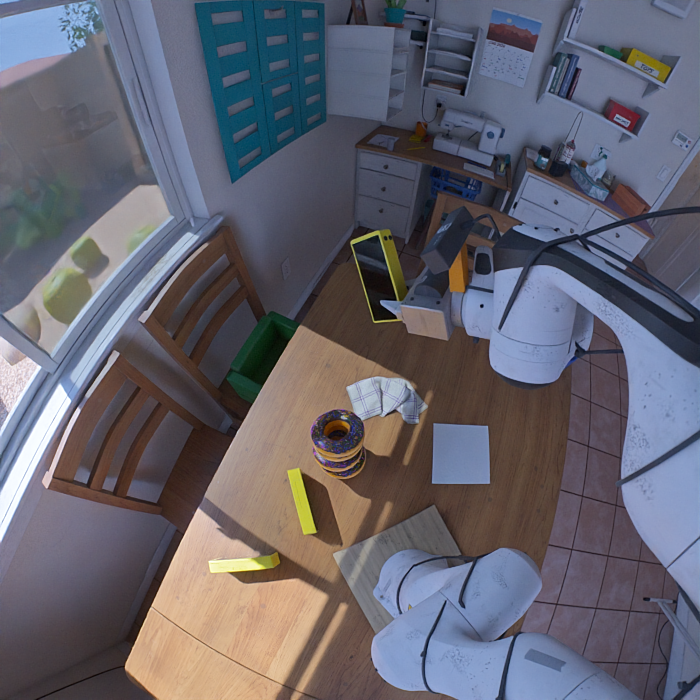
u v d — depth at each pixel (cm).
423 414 79.1
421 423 77.8
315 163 132.4
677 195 185.5
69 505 56.8
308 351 87.5
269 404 79.1
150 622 45.7
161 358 87.8
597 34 75.8
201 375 95.9
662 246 215.8
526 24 90.2
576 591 102.4
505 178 153.4
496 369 31.6
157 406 81.1
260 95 73.5
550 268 21.9
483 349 89.8
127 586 85.5
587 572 107.2
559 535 120.6
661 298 13.4
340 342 89.4
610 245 144.7
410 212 196.3
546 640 16.7
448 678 18.2
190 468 95.3
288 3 55.9
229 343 127.0
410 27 117.6
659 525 9.6
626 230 130.4
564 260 20.1
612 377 170.6
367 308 95.9
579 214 142.2
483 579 28.7
